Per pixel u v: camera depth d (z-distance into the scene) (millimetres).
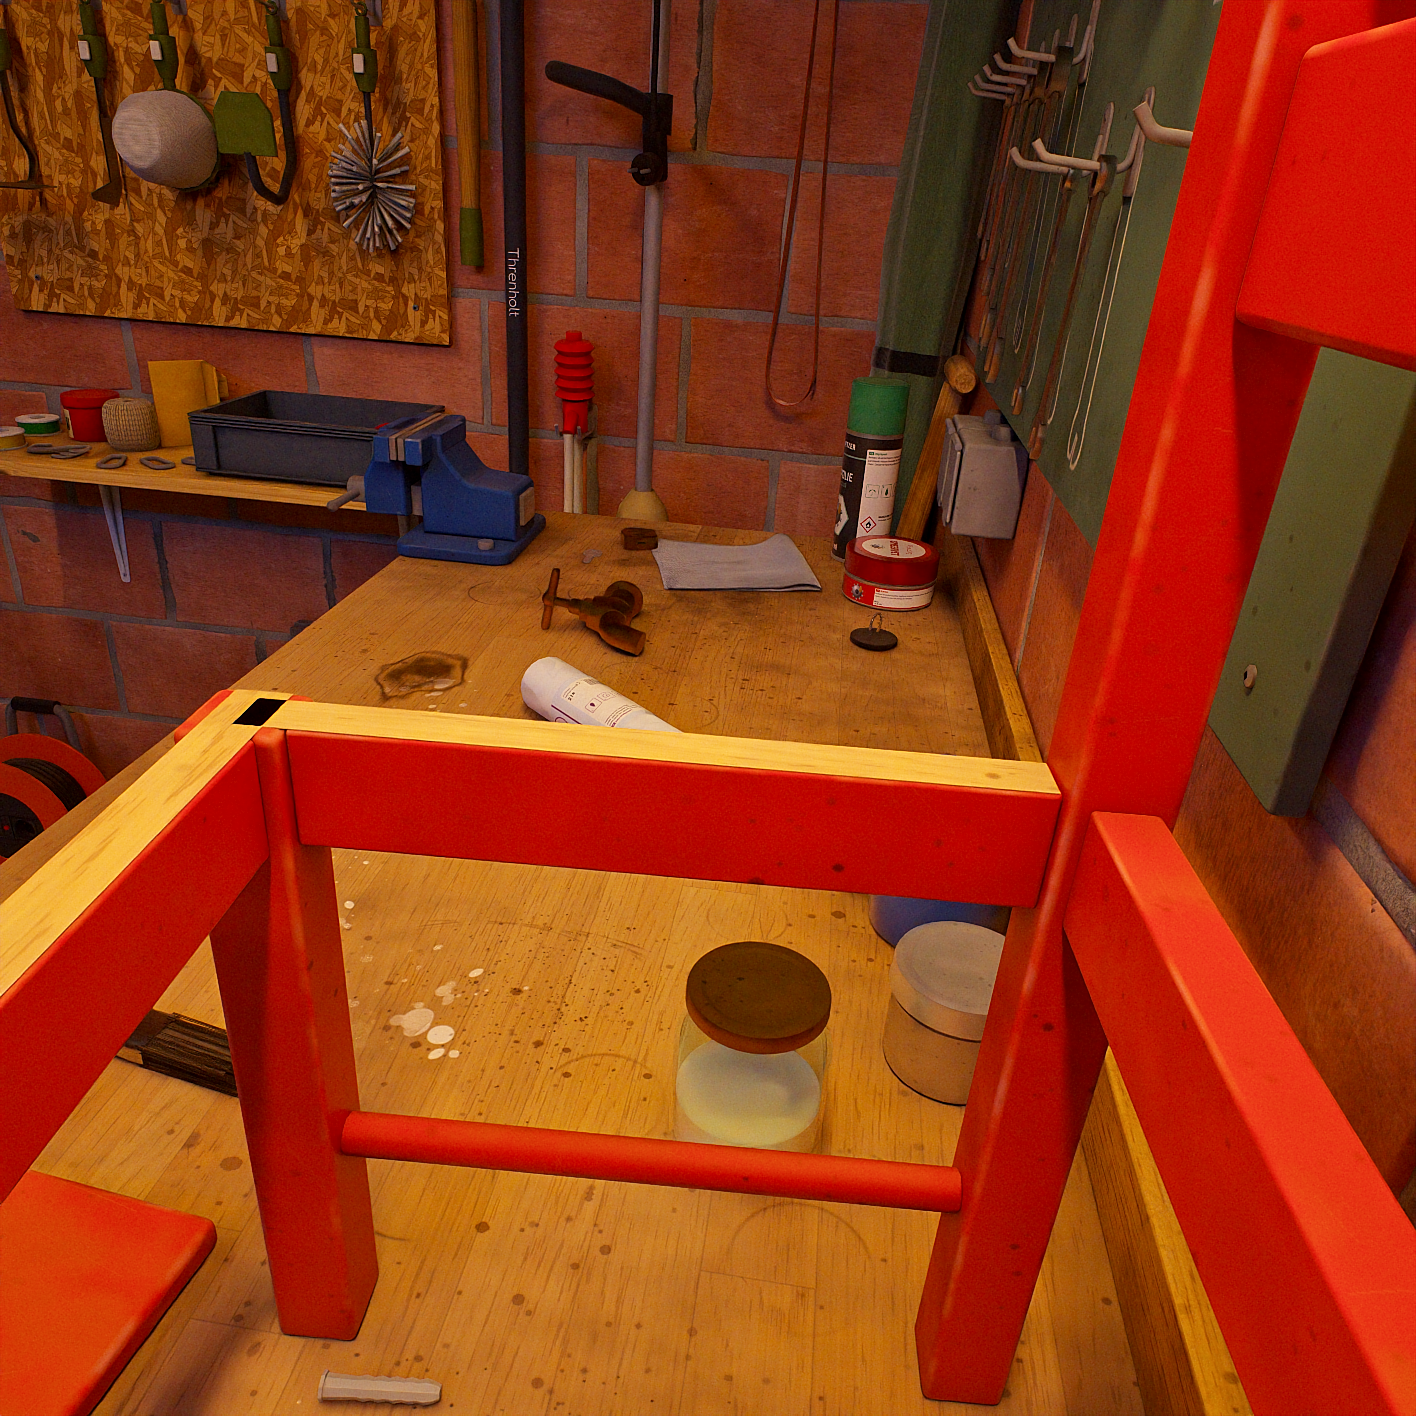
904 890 286
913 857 281
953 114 1328
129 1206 408
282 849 286
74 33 1496
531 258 1565
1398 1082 281
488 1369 375
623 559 1190
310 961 307
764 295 1545
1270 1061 189
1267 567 347
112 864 219
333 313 1618
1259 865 378
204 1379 366
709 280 1545
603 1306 398
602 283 1566
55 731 2053
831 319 1548
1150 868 243
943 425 1337
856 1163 346
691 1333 391
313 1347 378
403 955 569
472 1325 389
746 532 1314
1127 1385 384
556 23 1431
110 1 1472
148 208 1586
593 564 1168
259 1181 345
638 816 281
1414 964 281
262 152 1410
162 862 231
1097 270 636
